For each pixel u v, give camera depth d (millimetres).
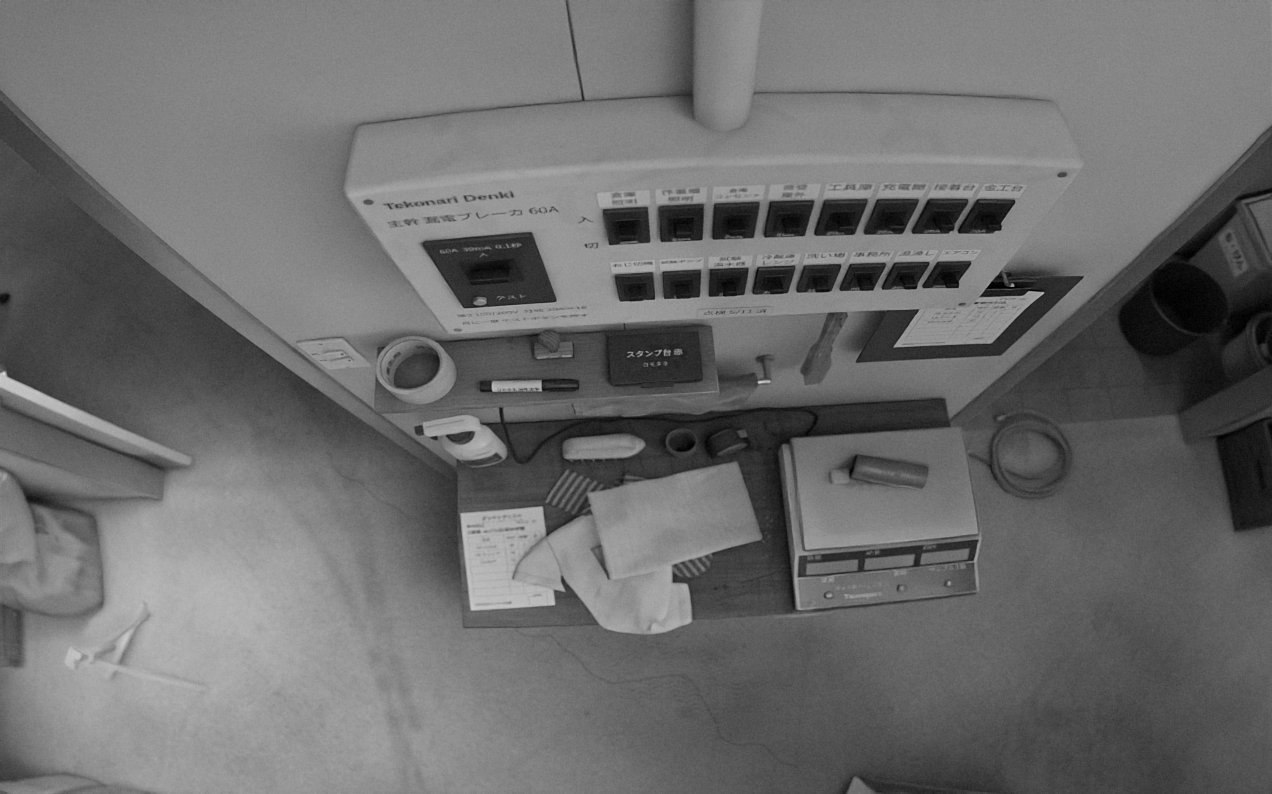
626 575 1414
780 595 1433
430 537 2210
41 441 1665
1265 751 1916
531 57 546
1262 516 2050
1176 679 2029
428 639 2108
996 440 2283
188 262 797
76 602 1988
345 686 2053
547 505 1492
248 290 889
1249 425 2160
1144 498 2233
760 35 536
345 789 1940
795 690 2060
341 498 2248
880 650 2096
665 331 1104
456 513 2235
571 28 520
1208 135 649
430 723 2022
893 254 747
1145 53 535
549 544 1452
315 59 512
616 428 1544
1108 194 778
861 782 1860
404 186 577
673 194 621
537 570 1446
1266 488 2034
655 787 1963
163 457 2125
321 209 730
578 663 2089
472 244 670
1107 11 488
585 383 1078
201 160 614
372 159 584
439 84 565
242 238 764
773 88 604
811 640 2109
